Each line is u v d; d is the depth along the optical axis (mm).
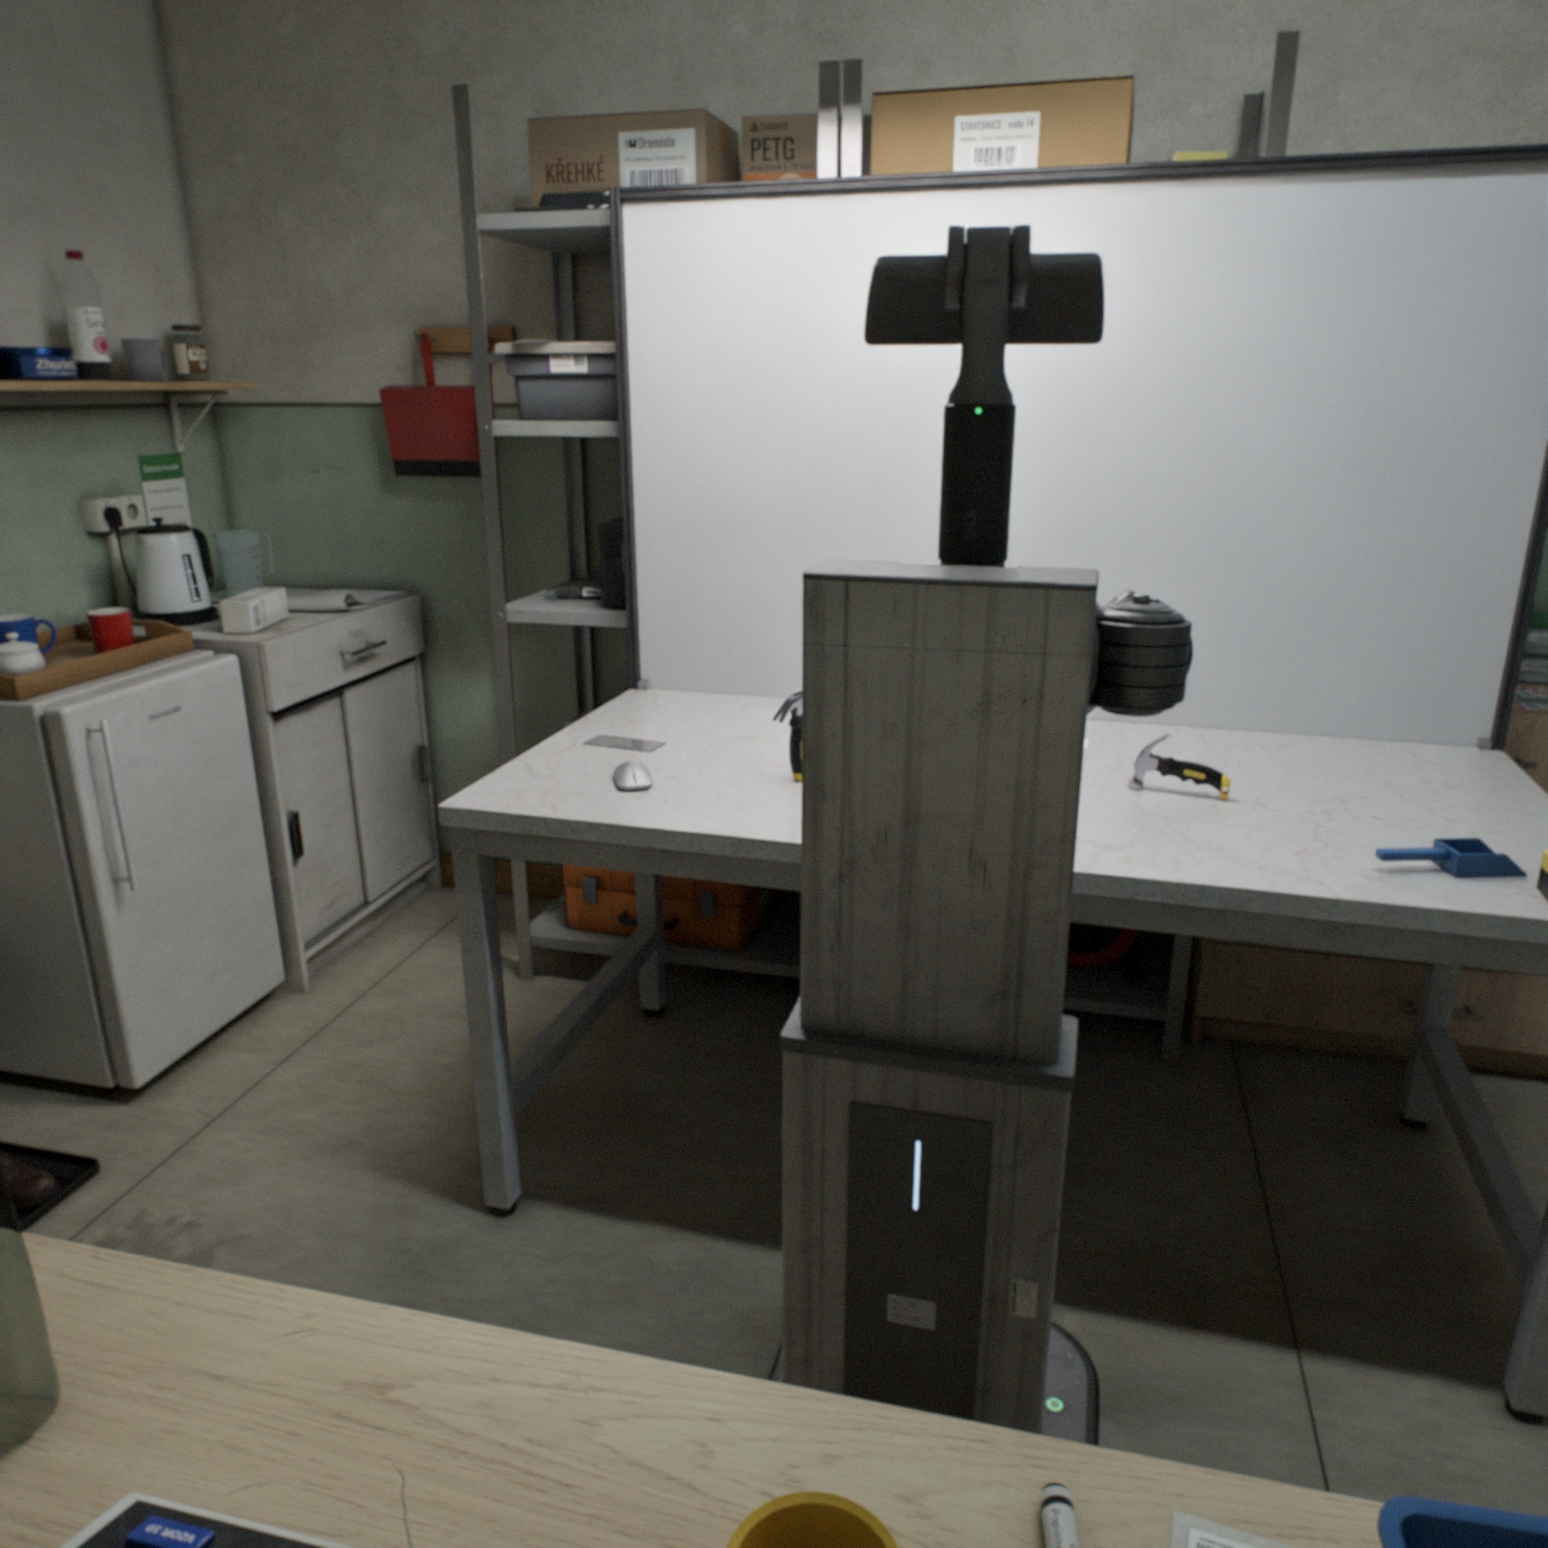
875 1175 1087
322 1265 1961
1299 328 2013
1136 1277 1935
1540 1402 1646
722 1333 1820
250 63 2871
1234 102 2409
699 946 2813
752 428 2318
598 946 2832
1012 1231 1070
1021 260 998
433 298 2938
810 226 2177
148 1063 2399
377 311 2983
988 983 1017
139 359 2761
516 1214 2082
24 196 2573
